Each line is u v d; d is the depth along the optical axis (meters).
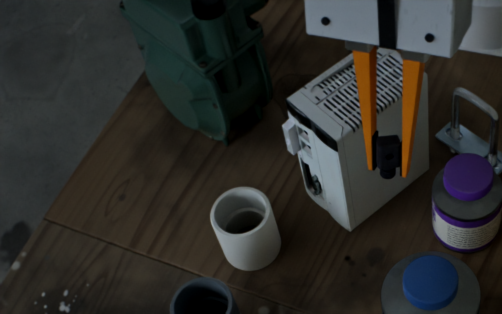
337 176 0.788
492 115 0.807
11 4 2.413
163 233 0.880
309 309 0.827
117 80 2.214
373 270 0.845
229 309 0.757
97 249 0.875
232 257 0.833
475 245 0.834
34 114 2.174
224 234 0.797
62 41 2.308
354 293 0.833
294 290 0.838
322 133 0.742
